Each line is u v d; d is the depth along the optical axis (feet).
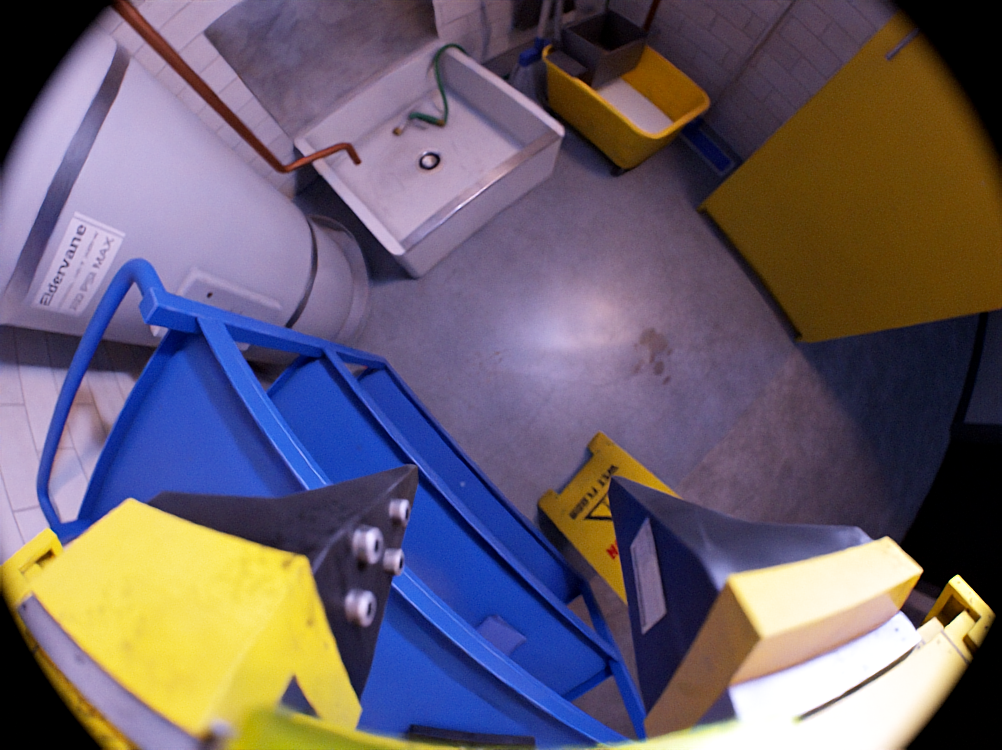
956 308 1.427
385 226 3.815
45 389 1.158
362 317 3.776
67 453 1.176
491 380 3.896
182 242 1.411
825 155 1.900
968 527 2.456
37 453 0.930
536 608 2.049
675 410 3.886
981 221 0.849
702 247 3.943
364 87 3.171
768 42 2.234
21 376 0.959
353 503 0.213
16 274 0.522
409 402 3.266
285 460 0.968
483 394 3.891
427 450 3.254
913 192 1.340
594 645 2.039
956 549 2.487
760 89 2.862
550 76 3.181
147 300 0.785
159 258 1.306
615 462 3.287
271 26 1.781
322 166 3.139
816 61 1.946
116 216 0.933
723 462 3.867
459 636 0.988
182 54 1.385
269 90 2.389
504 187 3.396
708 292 3.926
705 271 3.934
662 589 0.190
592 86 3.067
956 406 3.879
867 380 3.896
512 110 3.368
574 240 3.941
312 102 2.907
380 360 3.072
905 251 1.715
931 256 1.476
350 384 1.992
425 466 2.060
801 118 1.845
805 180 2.265
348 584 0.173
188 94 1.754
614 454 3.381
